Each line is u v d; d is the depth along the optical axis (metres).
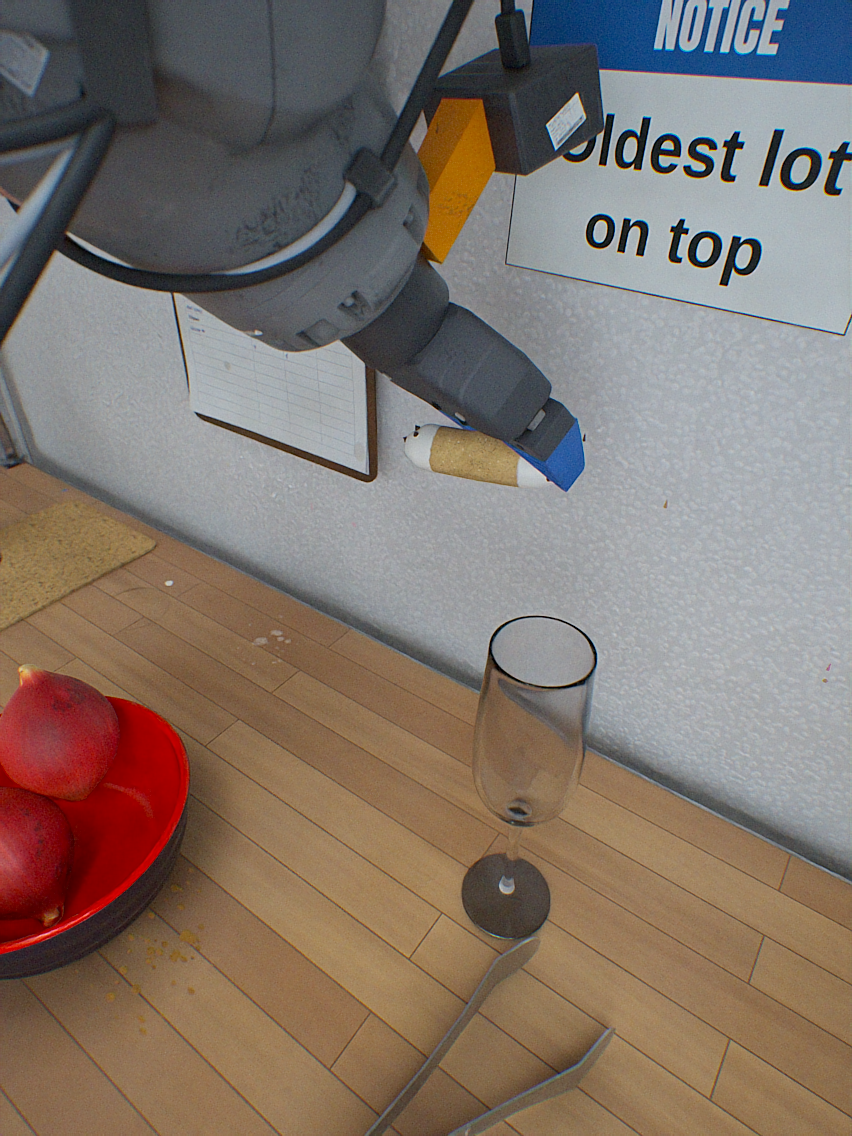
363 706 0.603
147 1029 0.401
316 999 0.416
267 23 0.163
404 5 0.417
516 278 0.456
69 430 0.910
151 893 0.419
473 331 0.306
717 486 0.442
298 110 0.182
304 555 0.736
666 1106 0.376
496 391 0.308
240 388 0.631
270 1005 0.413
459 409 0.319
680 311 0.407
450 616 0.646
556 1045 0.398
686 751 0.557
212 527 0.816
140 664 0.639
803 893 0.474
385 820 0.513
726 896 0.471
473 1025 0.406
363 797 0.529
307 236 0.228
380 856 0.490
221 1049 0.394
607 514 0.498
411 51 0.427
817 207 0.346
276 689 0.617
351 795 0.530
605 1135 0.365
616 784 0.542
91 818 0.502
